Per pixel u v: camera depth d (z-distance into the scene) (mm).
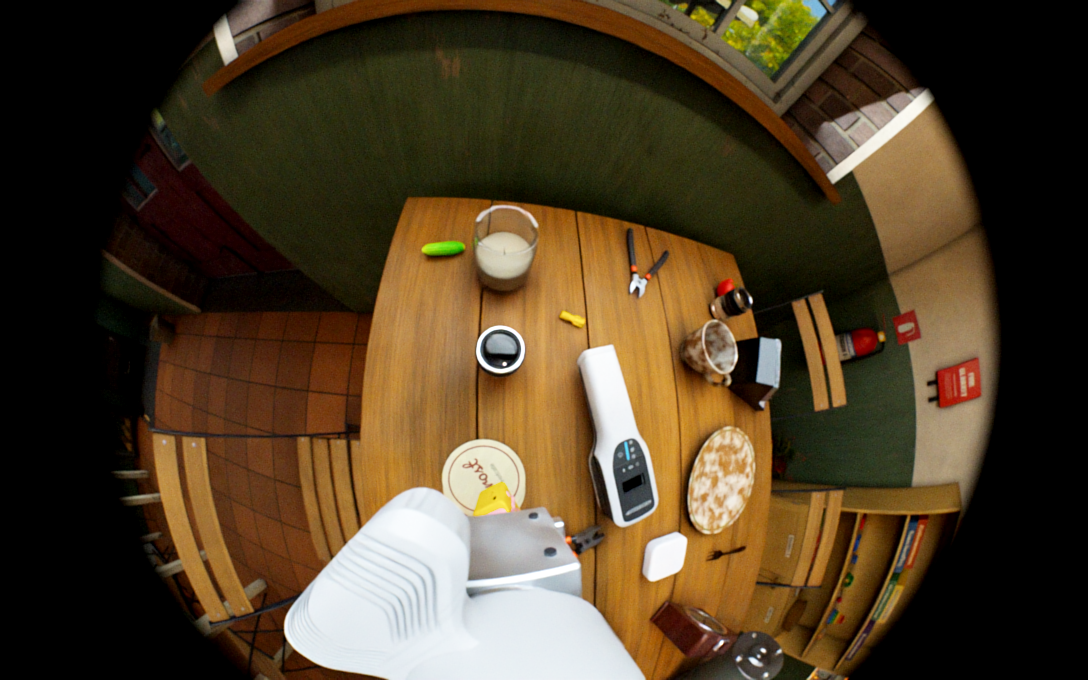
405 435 238
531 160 337
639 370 330
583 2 92
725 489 302
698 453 316
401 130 246
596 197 421
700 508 277
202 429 450
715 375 364
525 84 210
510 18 120
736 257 588
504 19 121
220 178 140
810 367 512
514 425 271
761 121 180
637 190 396
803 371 1016
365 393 238
